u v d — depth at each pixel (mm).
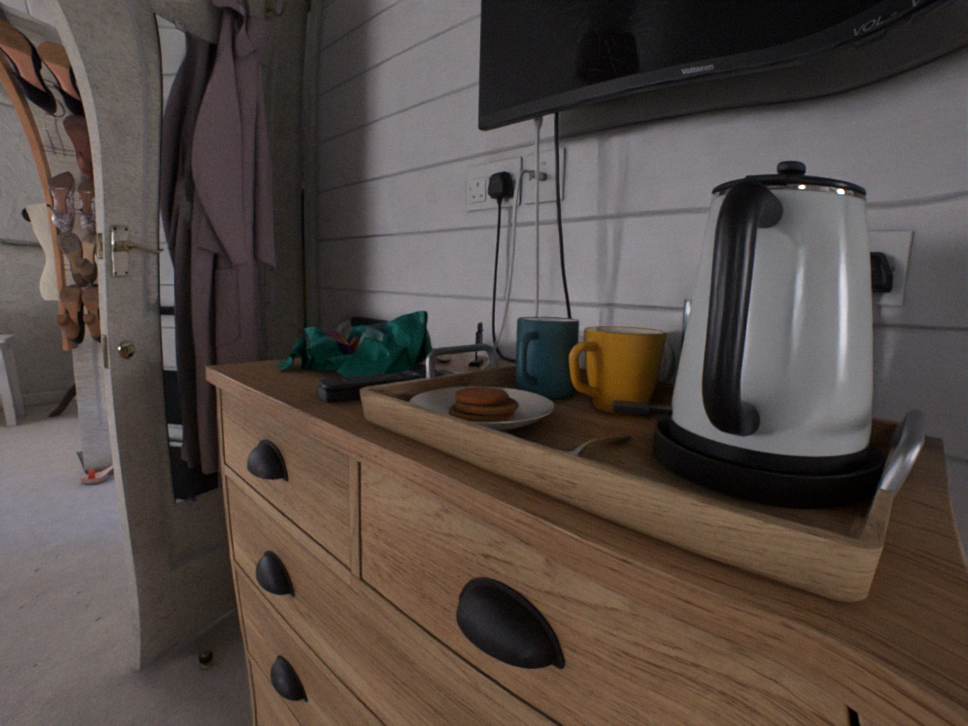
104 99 969
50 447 2602
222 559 1344
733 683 239
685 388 383
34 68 1960
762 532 238
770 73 597
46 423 3023
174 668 1146
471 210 1005
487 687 378
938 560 263
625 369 520
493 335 951
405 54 1128
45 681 1172
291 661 692
